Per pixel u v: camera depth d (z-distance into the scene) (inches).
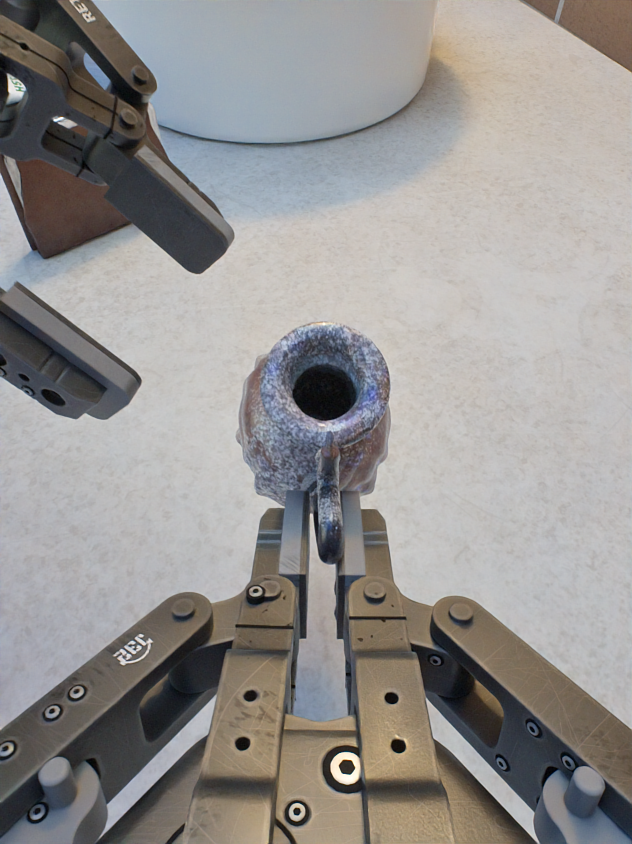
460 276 17.99
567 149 22.68
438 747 4.04
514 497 13.40
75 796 3.93
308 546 6.36
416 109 24.39
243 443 8.14
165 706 5.09
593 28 33.75
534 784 4.38
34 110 6.17
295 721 4.22
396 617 4.98
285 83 20.40
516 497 13.40
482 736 4.84
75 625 11.53
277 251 18.58
